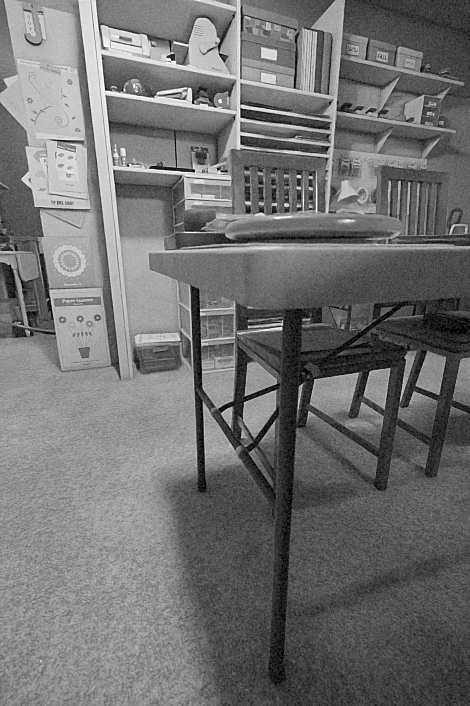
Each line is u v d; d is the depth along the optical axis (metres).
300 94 1.916
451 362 1.007
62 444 1.325
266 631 0.671
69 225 1.991
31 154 1.833
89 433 1.404
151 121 1.911
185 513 0.971
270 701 0.569
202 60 1.762
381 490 1.062
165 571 0.796
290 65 1.874
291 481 0.473
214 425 1.465
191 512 0.975
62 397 1.756
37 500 1.026
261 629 0.674
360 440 1.122
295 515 0.963
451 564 0.814
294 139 1.966
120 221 2.080
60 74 1.778
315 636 0.662
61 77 1.785
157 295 2.280
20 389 1.861
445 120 2.705
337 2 1.883
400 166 2.645
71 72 1.794
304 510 0.982
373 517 0.956
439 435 1.072
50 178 1.877
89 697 0.575
